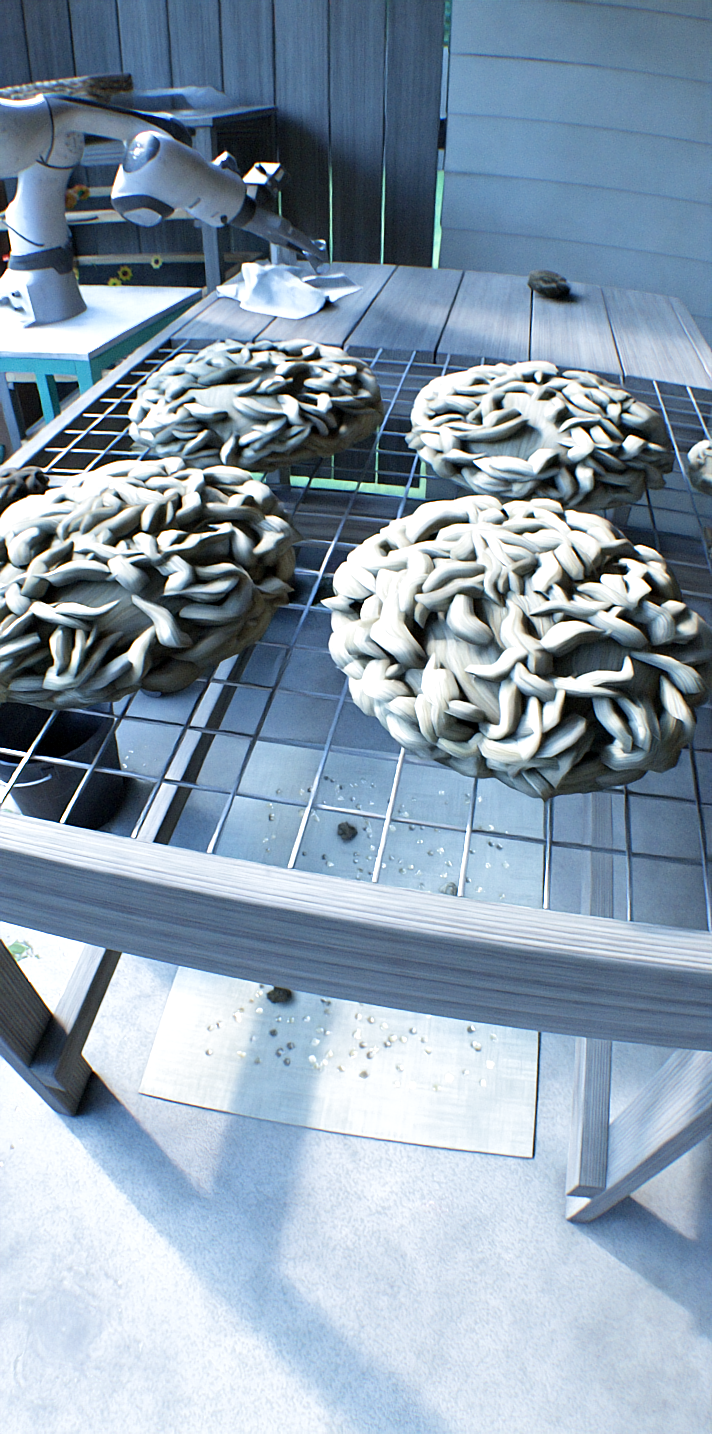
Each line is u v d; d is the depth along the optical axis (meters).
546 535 0.542
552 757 0.442
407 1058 1.207
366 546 0.594
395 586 0.523
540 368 0.827
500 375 0.829
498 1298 0.942
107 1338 0.890
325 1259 0.985
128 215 1.065
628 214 1.720
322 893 0.453
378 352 1.097
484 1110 1.143
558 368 1.078
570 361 1.091
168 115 1.011
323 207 1.883
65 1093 1.084
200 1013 1.258
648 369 1.087
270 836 1.523
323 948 0.469
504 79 1.551
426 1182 1.067
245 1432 0.810
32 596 0.519
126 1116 1.130
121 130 1.005
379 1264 0.980
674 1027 0.464
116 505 0.571
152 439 0.764
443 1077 1.183
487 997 0.475
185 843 1.513
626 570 0.551
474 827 1.540
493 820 1.552
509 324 1.214
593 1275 0.958
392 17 1.505
